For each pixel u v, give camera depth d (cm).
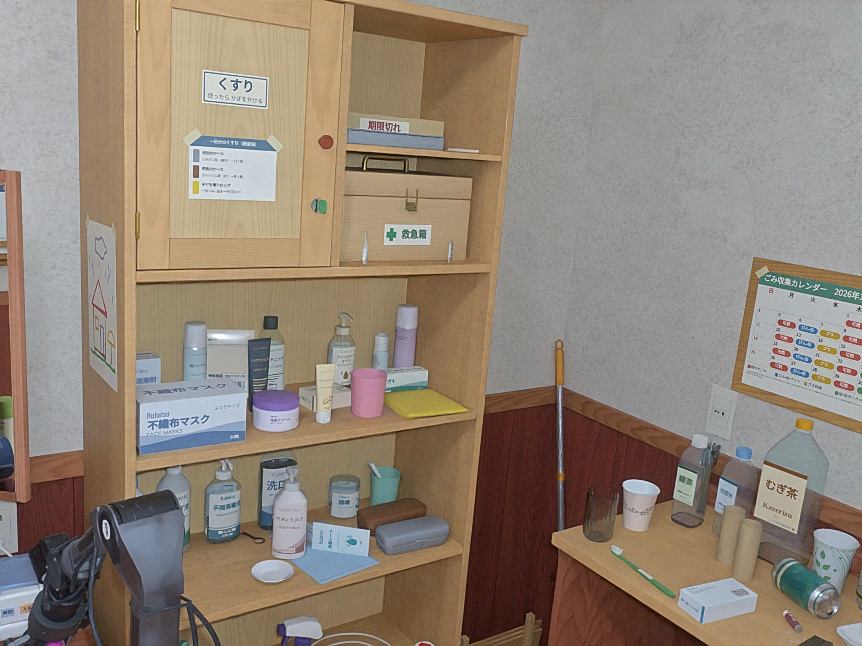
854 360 162.2
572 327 228.5
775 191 174.9
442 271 160.0
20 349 131.1
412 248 161.1
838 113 162.6
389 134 148.4
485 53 164.3
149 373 153.7
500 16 194.3
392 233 157.6
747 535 155.7
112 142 126.6
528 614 229.9
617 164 211.2
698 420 195.0
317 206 141.4
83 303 151.3
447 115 176.2
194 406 139.6
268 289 173.6
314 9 133.0
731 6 181.1
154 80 121.5
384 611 212.0
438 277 182.7
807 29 166.9
